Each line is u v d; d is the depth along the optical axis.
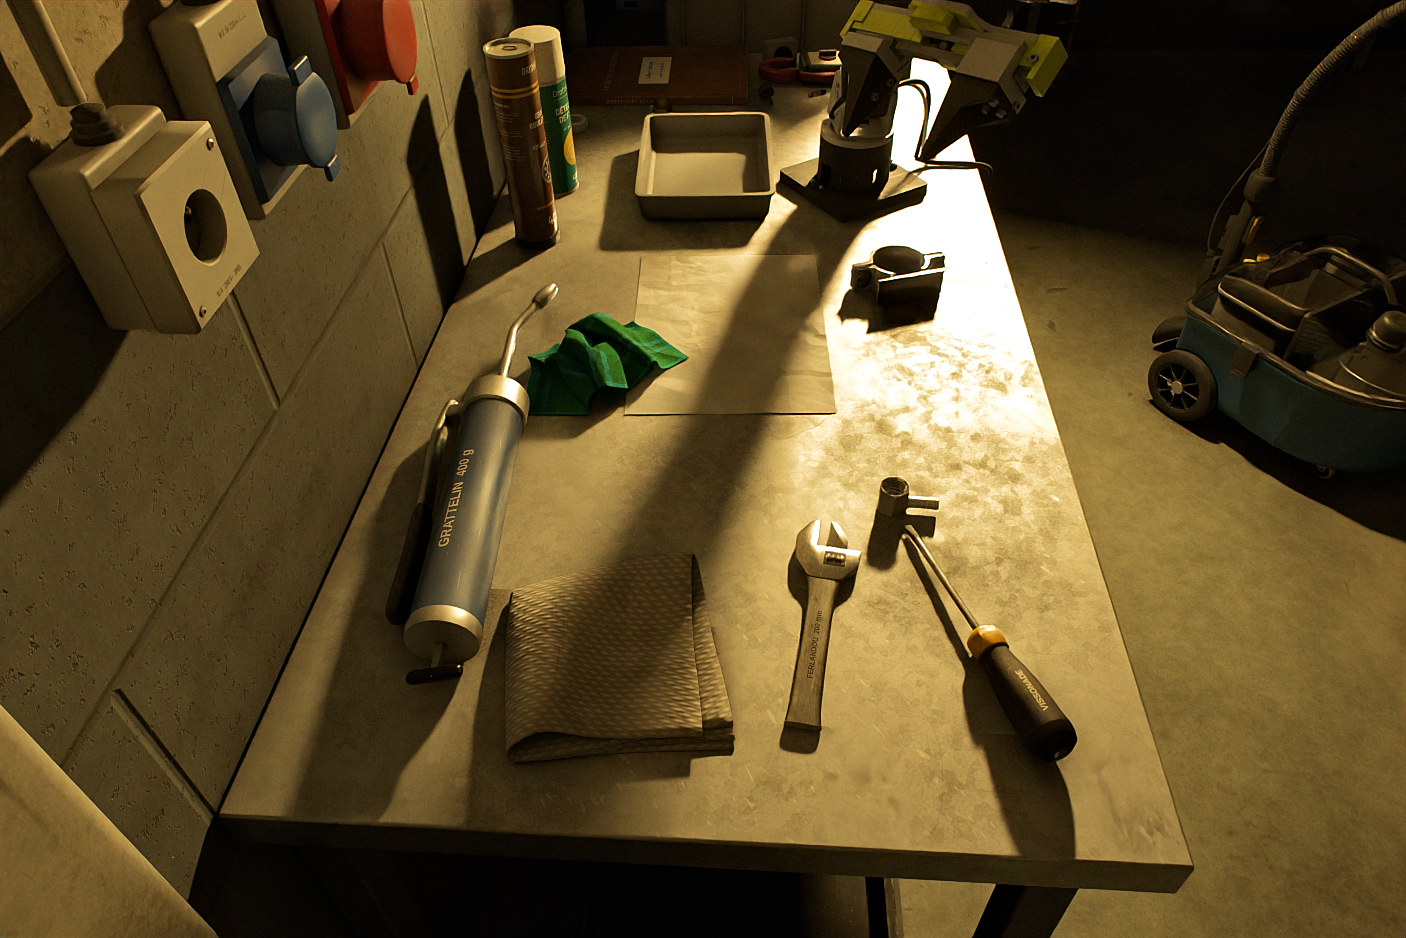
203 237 0.549
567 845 0.645
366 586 0.794
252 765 0.677
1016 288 2.622
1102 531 1.964
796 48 1.571
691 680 0.708
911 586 0.782
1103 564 1.900
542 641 0.711
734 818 0.640
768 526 0.834
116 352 0.542
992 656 0.702
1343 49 1.783
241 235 0.564
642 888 1.271
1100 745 0.674
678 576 0.757
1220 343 2.046
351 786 0.663
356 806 0.652
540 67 1.160
